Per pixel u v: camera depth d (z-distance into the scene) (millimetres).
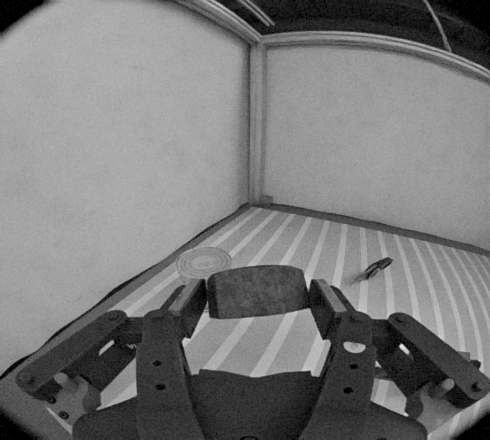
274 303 78
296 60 397
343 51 317
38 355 125
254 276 87
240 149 571
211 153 454
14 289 131
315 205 650
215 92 376
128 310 261
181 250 434
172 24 167
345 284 324
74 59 103
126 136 243
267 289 82
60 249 200
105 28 93
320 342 216
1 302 105
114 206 272
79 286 232
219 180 520
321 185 603
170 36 188
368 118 422
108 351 54
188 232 463
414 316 225
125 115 224
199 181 451
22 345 112
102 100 182
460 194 373
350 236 490
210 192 505
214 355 202
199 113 366
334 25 1467
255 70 438
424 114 323
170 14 143
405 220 516
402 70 274
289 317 264
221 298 84
